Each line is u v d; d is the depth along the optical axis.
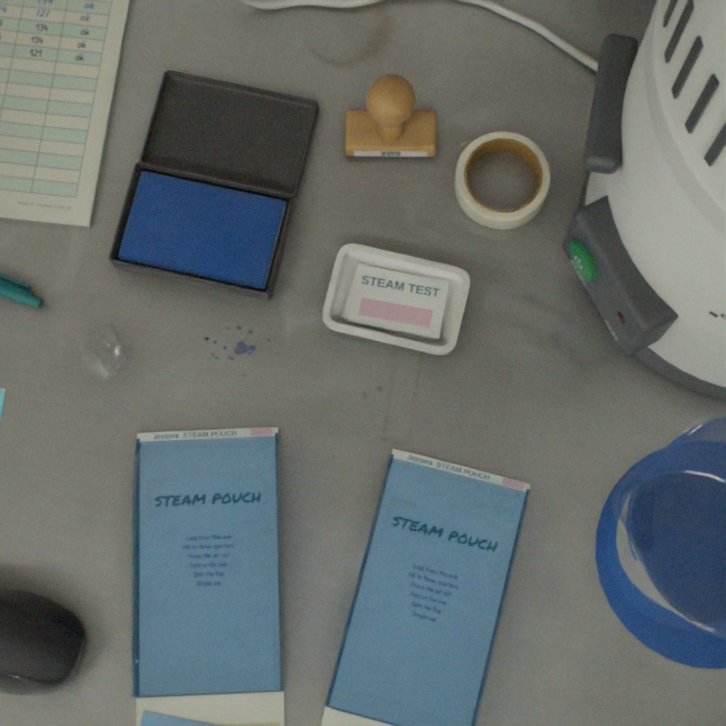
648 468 0.810
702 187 0.584
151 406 0.823
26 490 0.811
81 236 0.850
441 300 0.830
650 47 0.606
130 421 0.821
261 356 0.830
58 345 0.833
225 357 0.830
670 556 0.797
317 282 0.841
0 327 0.836
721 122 0.539
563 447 0.815
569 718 0.777
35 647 0.757
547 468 0.812
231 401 0.823
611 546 0.799
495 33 0.881
